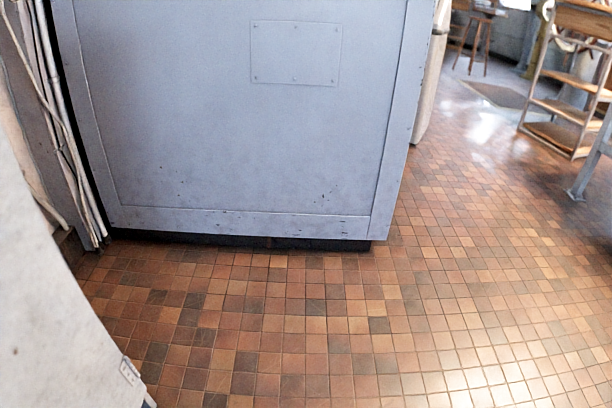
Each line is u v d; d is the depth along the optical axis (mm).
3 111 612
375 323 806
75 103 716
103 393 380
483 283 927
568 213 1276
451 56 4920
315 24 640
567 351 711
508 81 3747
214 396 621
